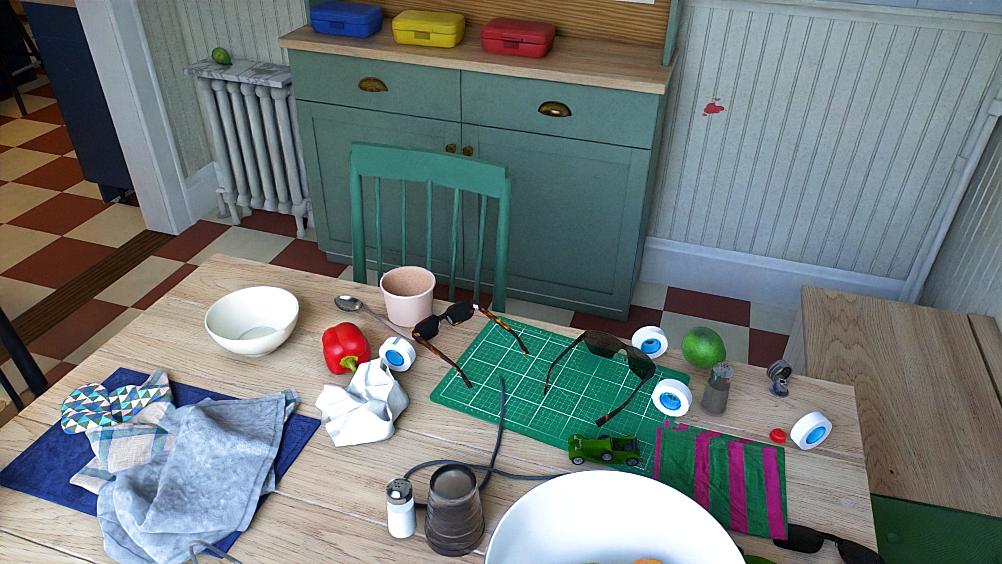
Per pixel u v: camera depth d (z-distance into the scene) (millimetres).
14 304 2496
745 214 2426
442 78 2127
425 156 1555
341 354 1093
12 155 3499
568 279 2402
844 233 2356
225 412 1038
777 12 2050
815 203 2328
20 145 3597
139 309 2487
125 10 2437
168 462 922
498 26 2086
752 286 2555
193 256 2773
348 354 1097
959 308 2031
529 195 2267
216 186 3079
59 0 2579
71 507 909
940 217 2153
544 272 2417
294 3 2514
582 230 2278
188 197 2912
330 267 2727
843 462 999
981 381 1579
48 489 930
